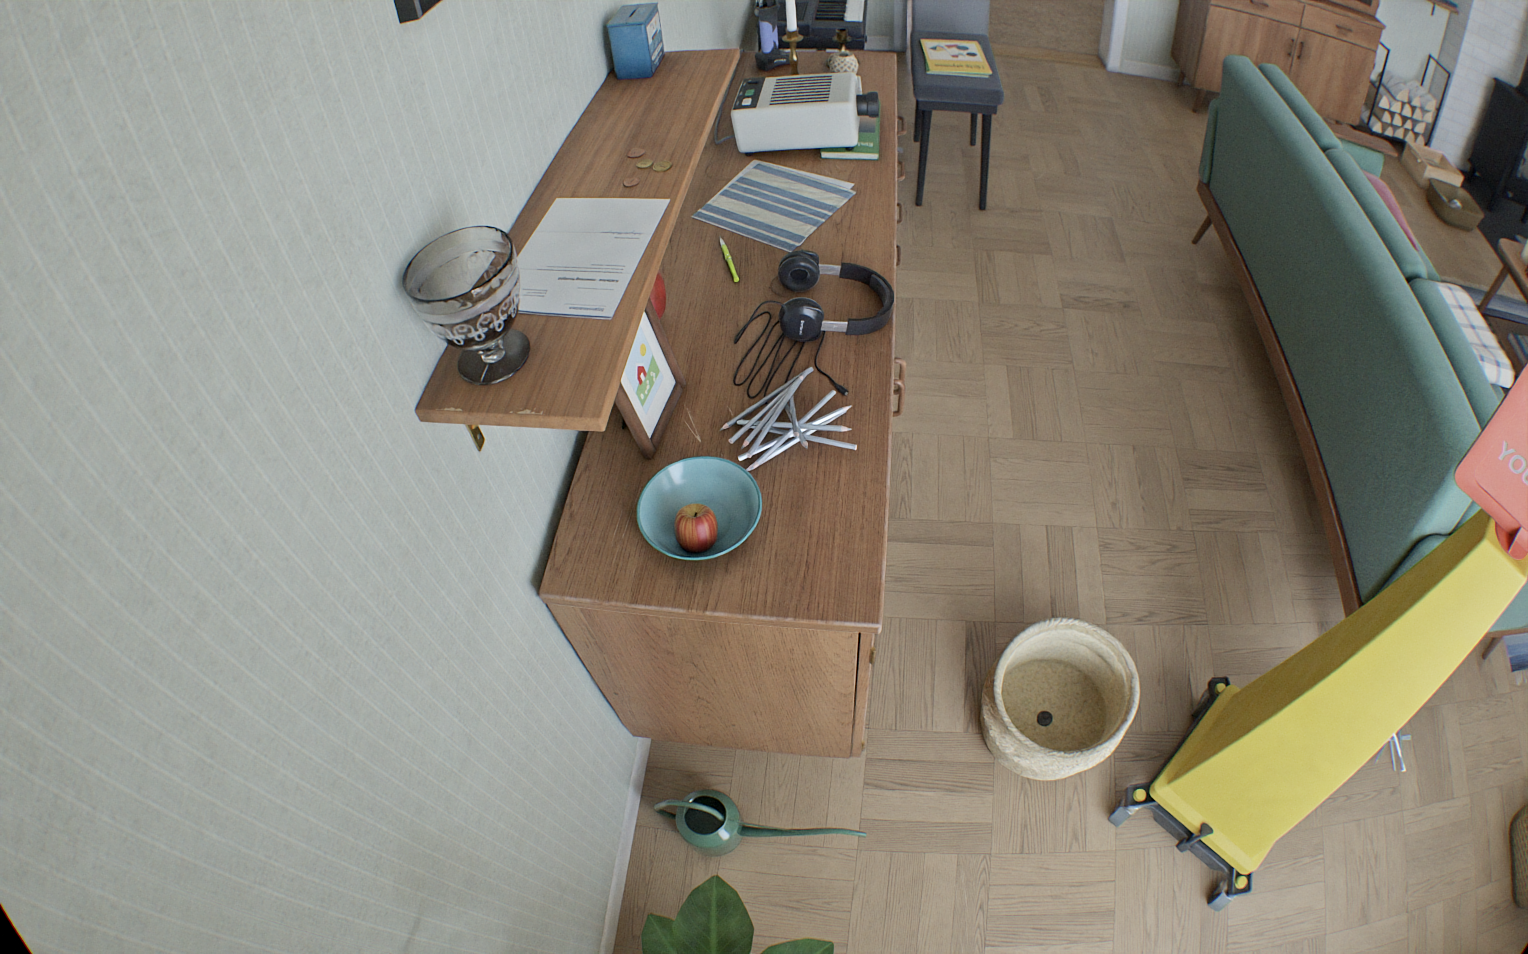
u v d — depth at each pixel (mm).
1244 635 1692
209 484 455
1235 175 2108
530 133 937
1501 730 1365
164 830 370
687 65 1173
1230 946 1229
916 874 1441
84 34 271
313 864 537
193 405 435
